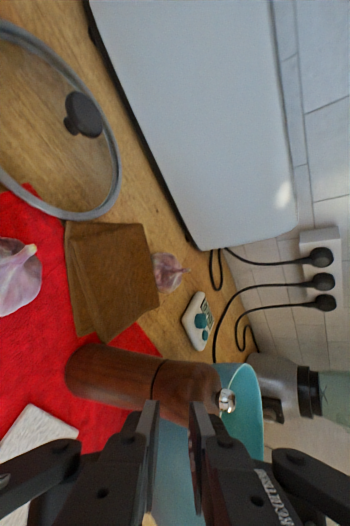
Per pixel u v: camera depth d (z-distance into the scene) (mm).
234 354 600
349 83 317
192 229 405
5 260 136
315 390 560
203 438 77
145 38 254
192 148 311
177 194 367
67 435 200
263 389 593
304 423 713
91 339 236
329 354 706
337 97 330
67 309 217
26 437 174
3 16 198
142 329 304
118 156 285
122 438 69
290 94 344
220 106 269
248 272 605
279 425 735
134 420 97
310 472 59
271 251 537
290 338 722
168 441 201
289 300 618
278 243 517
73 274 221
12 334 177
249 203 336
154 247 348
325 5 283
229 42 233
